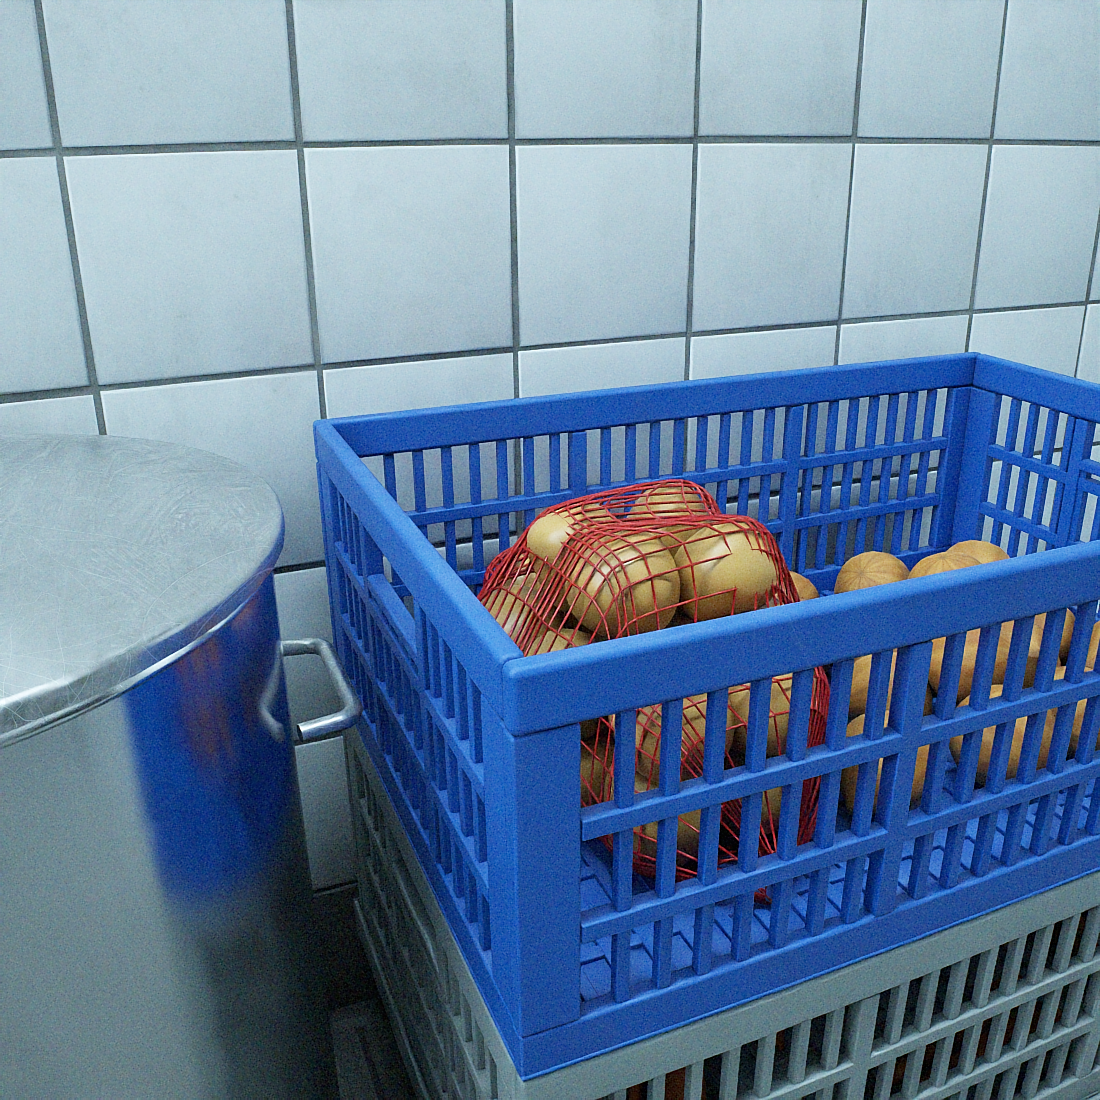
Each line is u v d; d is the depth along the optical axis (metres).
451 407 0.762
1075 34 0.920
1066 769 0.558
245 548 0.461
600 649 0.408
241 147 0.690
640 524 0.598
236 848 0.462
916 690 0.484
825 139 0.859
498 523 0.814
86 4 0.626
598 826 0.435
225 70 0.669
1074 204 0.986
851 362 0.944
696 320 0.867
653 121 0.794
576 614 0.592
